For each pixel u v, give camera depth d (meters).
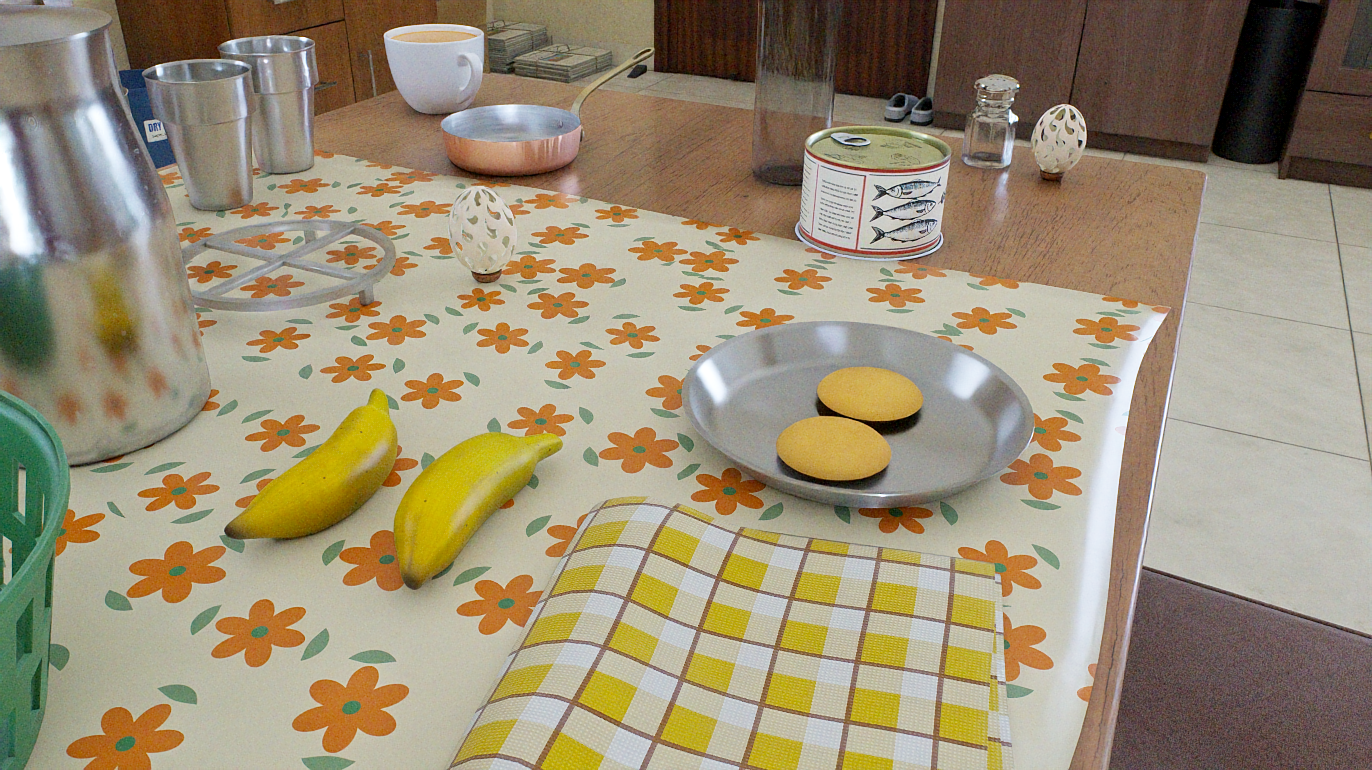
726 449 0.497
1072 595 0.439
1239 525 1.757
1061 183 0.908
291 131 0.877
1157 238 0.798
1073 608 0.432
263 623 0.417
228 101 0.774
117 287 0.487
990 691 0.383
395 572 0.446
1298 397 2.136
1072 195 0.881
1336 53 3.139
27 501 0.382
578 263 0.737
